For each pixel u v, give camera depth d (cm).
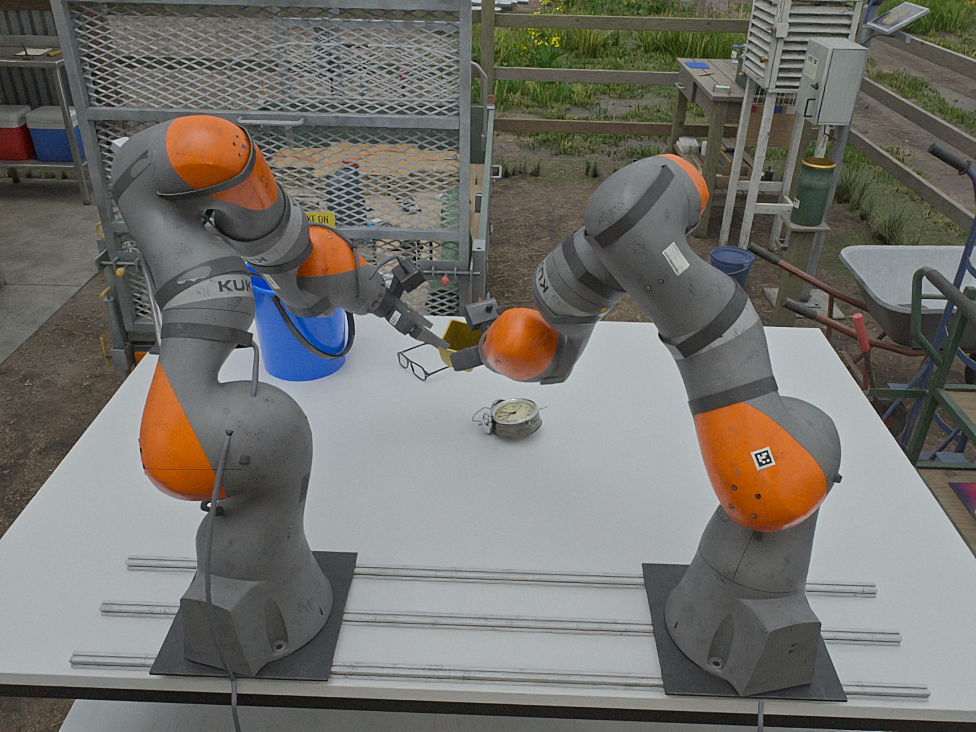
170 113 237.5
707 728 184.1
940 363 233.3
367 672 131.3
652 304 115.3
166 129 118.2
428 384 210.3
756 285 446.4
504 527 164.3
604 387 210.8
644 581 149.4
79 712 184.4
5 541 157.9
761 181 466.0
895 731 134.4
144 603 142.6
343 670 131.4
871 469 183.2
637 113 770.3
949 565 157.6
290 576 130.9
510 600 147.6
